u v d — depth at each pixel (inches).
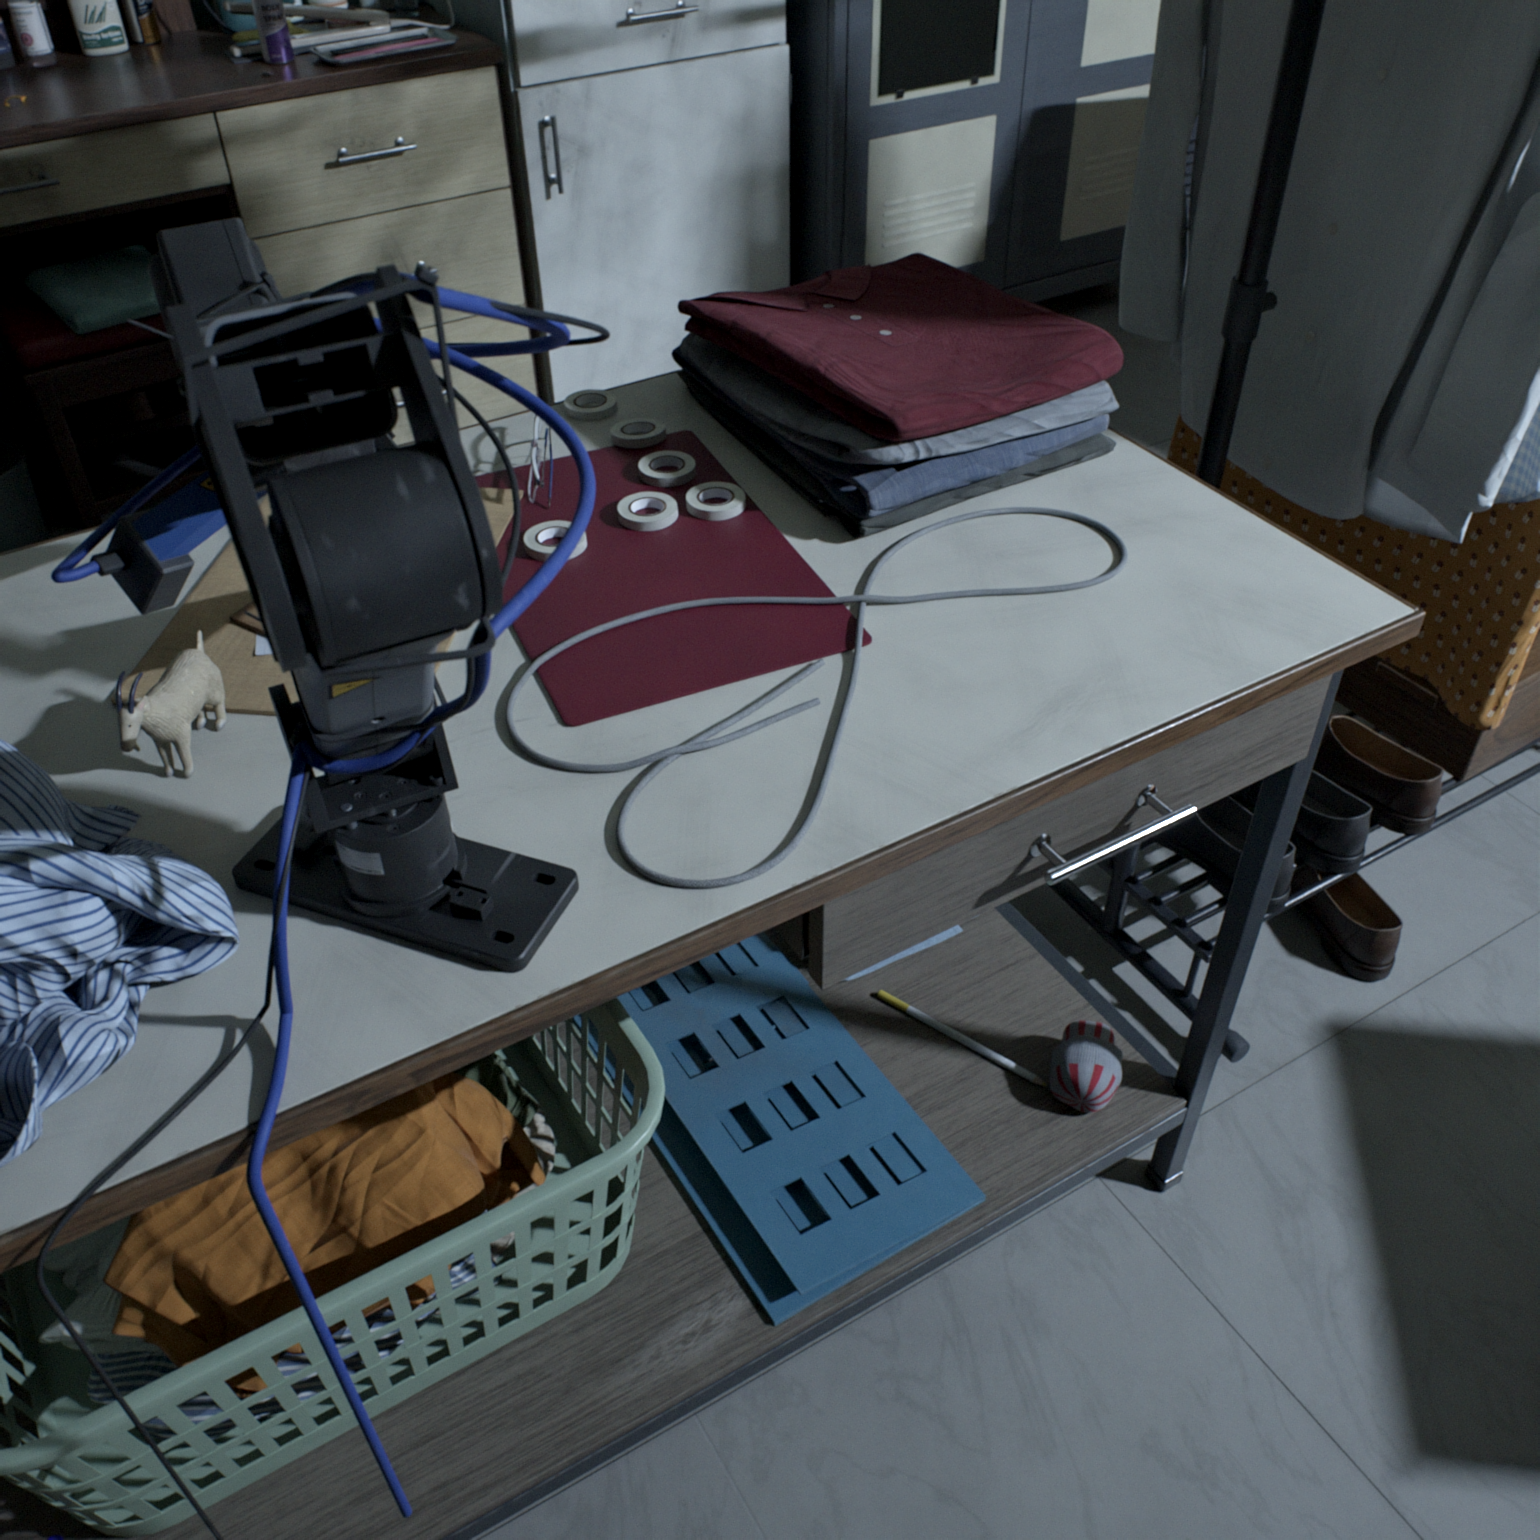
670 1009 56.38
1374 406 46.02
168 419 100.07
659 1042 54.96
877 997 57.85
